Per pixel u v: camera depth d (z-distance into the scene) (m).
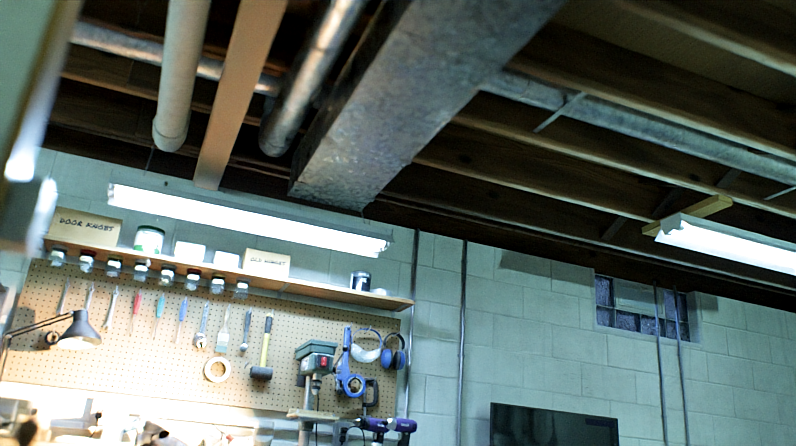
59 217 2.808
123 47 2.354
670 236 3.266
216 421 2.951
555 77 2.256
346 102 2.107
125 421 2.617
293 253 3.376
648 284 4.402
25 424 1.034
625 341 4.020
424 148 2.934
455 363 3.528
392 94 2.028
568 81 2.272
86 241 2.826
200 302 3.091
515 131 2.636
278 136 2.424
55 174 3.050
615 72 2.373
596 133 2.809
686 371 4.130
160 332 2.979
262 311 3.190
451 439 3.379
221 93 2.138
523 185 3.085
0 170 0.961
